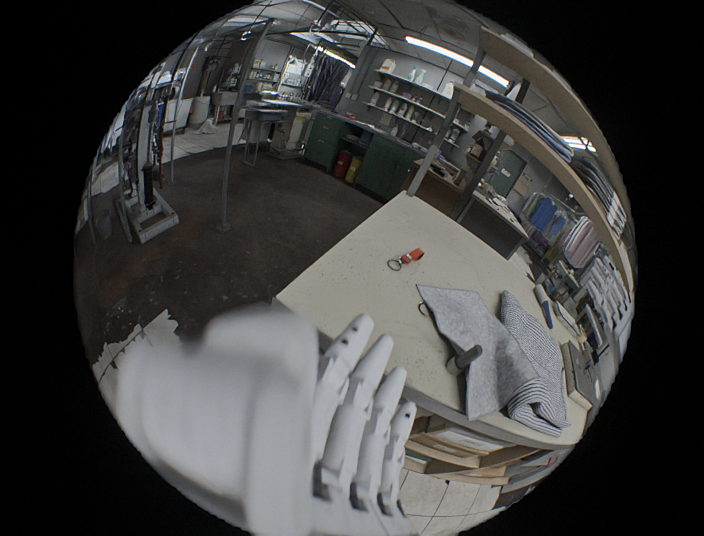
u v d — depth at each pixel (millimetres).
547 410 237
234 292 1261
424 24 1361
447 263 571
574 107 248
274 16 1640
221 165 2360
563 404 301
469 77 507
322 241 1951
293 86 2512
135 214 1162
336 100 4639
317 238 1956
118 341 640
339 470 52
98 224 767
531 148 502
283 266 1575
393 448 84
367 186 3028
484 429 267
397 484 68
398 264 469
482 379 319
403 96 2482
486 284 581
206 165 2247
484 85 2760
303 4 1205
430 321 387
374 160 2790
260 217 1879
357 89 2767
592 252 1803
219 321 1087
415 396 285
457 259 615
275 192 2284
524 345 395
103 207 1049
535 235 4102
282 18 1818
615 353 73
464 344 366
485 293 541
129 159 802
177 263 1200
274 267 1536
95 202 981
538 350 418
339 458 57
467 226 1975
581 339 624
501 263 771
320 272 376
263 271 1471
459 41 1453
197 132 3067
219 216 1686
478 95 404
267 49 3319
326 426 61
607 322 106
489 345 390
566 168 367
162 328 876
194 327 992
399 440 91
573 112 290
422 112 2609
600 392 342
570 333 652
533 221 3633
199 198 1752
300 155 3503
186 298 1080
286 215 2041
